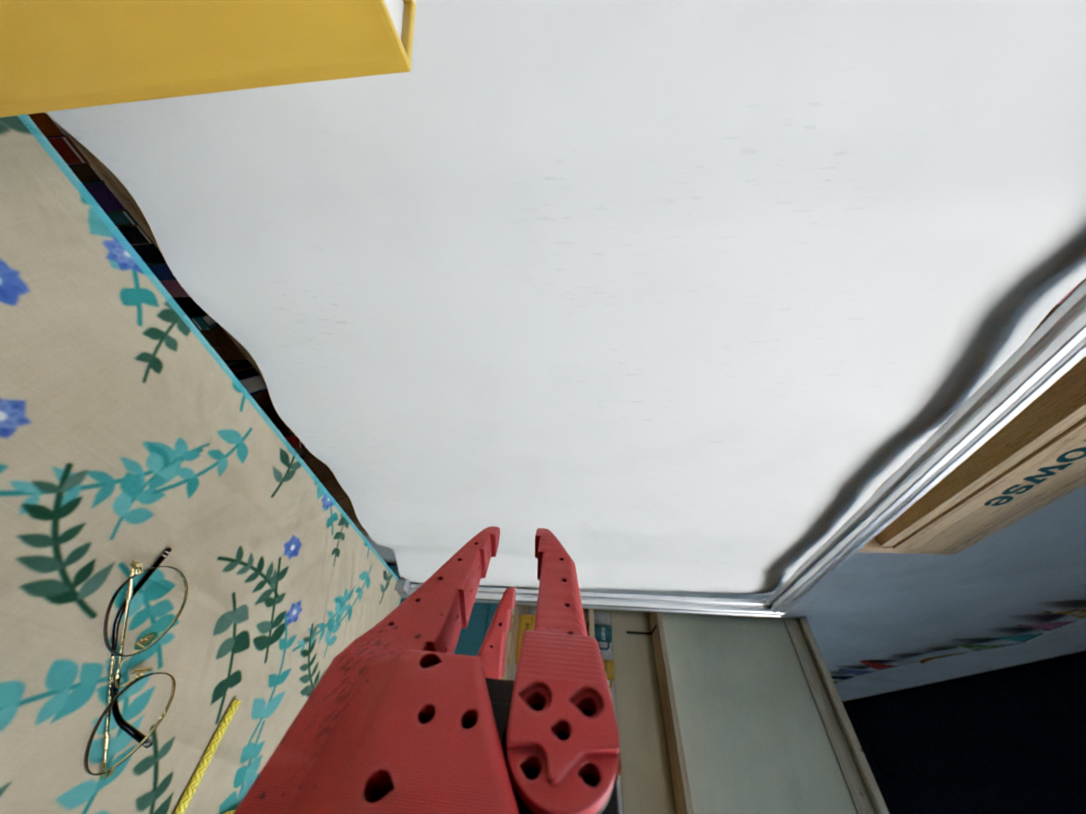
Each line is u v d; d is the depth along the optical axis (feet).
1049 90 0.552
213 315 0.935
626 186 0.677
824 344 0.868
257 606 1.078
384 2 0.277
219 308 0.914
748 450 1.133
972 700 8.342
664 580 1.797
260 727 1.085
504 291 0.831
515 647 4.845
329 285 0.843
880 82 0.563
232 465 1.000
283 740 0.213
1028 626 5.384
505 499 1.431
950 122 0.587
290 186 0.734
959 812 8.585
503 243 0.746
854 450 1.099
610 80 0.581
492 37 0.540
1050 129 0.578
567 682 0.223
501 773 0.181
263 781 0.194
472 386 1.039
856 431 1.031
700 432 1.080
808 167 0.636
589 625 5.723
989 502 1.678
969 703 8.406
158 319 0.819
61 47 0.304
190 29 0.292
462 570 0.377
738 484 1.265
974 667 7.842
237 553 1.014
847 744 4.963
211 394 0.941
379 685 0.227
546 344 0.941
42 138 0.633
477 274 0.798
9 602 0.596
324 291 0.856
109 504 0.730
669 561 1.713
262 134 0.667
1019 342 0.820
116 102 0.354
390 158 0.689
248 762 1.043
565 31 0.532
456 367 1.014
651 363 0.944
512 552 1.781
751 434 1.072
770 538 1.471
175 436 0.855
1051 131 0.579
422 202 0.725
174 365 0.852
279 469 1.162
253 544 1.066
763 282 0.773
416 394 1.070
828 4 0.498
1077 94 0.552
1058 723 6.825
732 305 0.824
